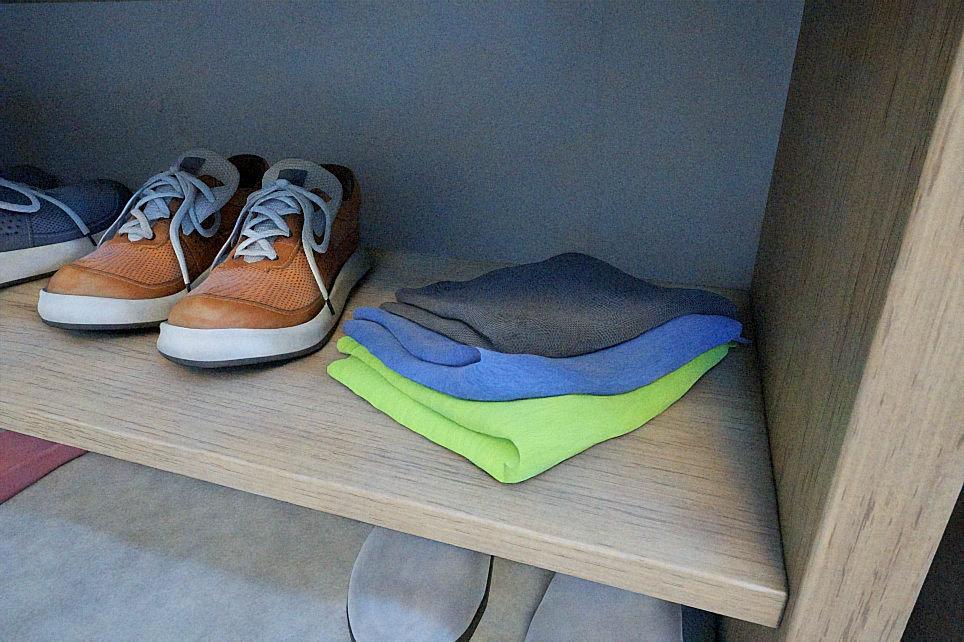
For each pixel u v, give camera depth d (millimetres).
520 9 503
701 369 370
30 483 575
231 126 637
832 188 262
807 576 221
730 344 403
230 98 624
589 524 271
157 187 497
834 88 287
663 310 380
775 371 339
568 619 384
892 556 206
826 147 286
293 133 617
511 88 530
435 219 604
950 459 187
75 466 603
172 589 471
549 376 308
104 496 565
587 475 301
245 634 436
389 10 538
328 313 433
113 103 673
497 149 555
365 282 528
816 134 316
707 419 343
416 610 404
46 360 405
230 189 509
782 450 290
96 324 410
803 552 227
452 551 437
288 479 304
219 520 537
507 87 531
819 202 285
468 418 304
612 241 556
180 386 376
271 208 439
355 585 424
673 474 301
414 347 360
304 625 443
